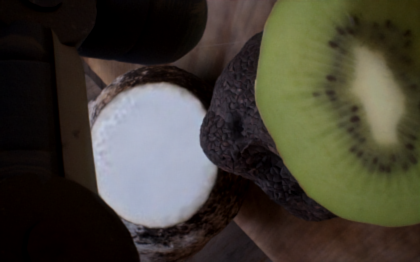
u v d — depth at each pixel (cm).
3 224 6.5
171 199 24.5
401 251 26.7
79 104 8.1
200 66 30.0
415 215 15.9
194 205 24.2
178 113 24.3
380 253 28.2
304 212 21.2
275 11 15.8
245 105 19.4
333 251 31.7
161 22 12.0
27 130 7.3
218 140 20.1
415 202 15.8
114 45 11.8
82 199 7.2
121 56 12.4
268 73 16.2
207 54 28.8
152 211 24.8
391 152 15.7
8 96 7.4
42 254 6.5
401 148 15.6
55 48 8.1
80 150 7.7
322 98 15.9
